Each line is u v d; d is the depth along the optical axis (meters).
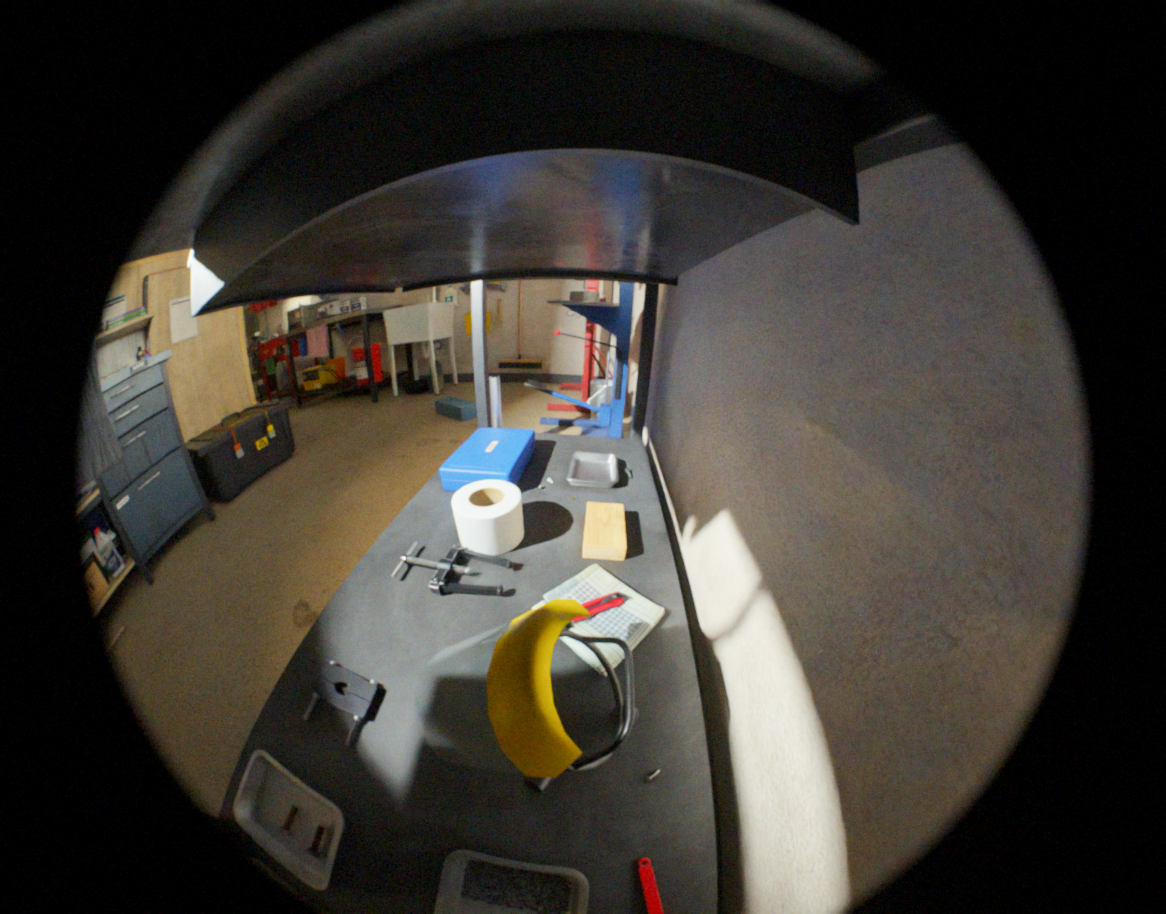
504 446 0.944
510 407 2.184
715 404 0.553
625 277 0.544
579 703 0.361
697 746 0.293
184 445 0.537
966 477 0.081
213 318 0.727
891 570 0.141
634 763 0.279
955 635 0.068
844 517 0.206
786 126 0.061
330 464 1.305
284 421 1.239
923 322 0.101
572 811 0.218
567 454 1.085
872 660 0.134
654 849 0.164
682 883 0.112
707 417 0.598
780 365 0.319
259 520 0.827
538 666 0.233
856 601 0.172
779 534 0.314
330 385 2.513
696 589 0.576
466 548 0.629
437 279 0.526
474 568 0.587
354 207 0.119
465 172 0.117
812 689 0.190
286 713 0.220
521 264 0.456
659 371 1.136
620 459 1.069
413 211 0.161
